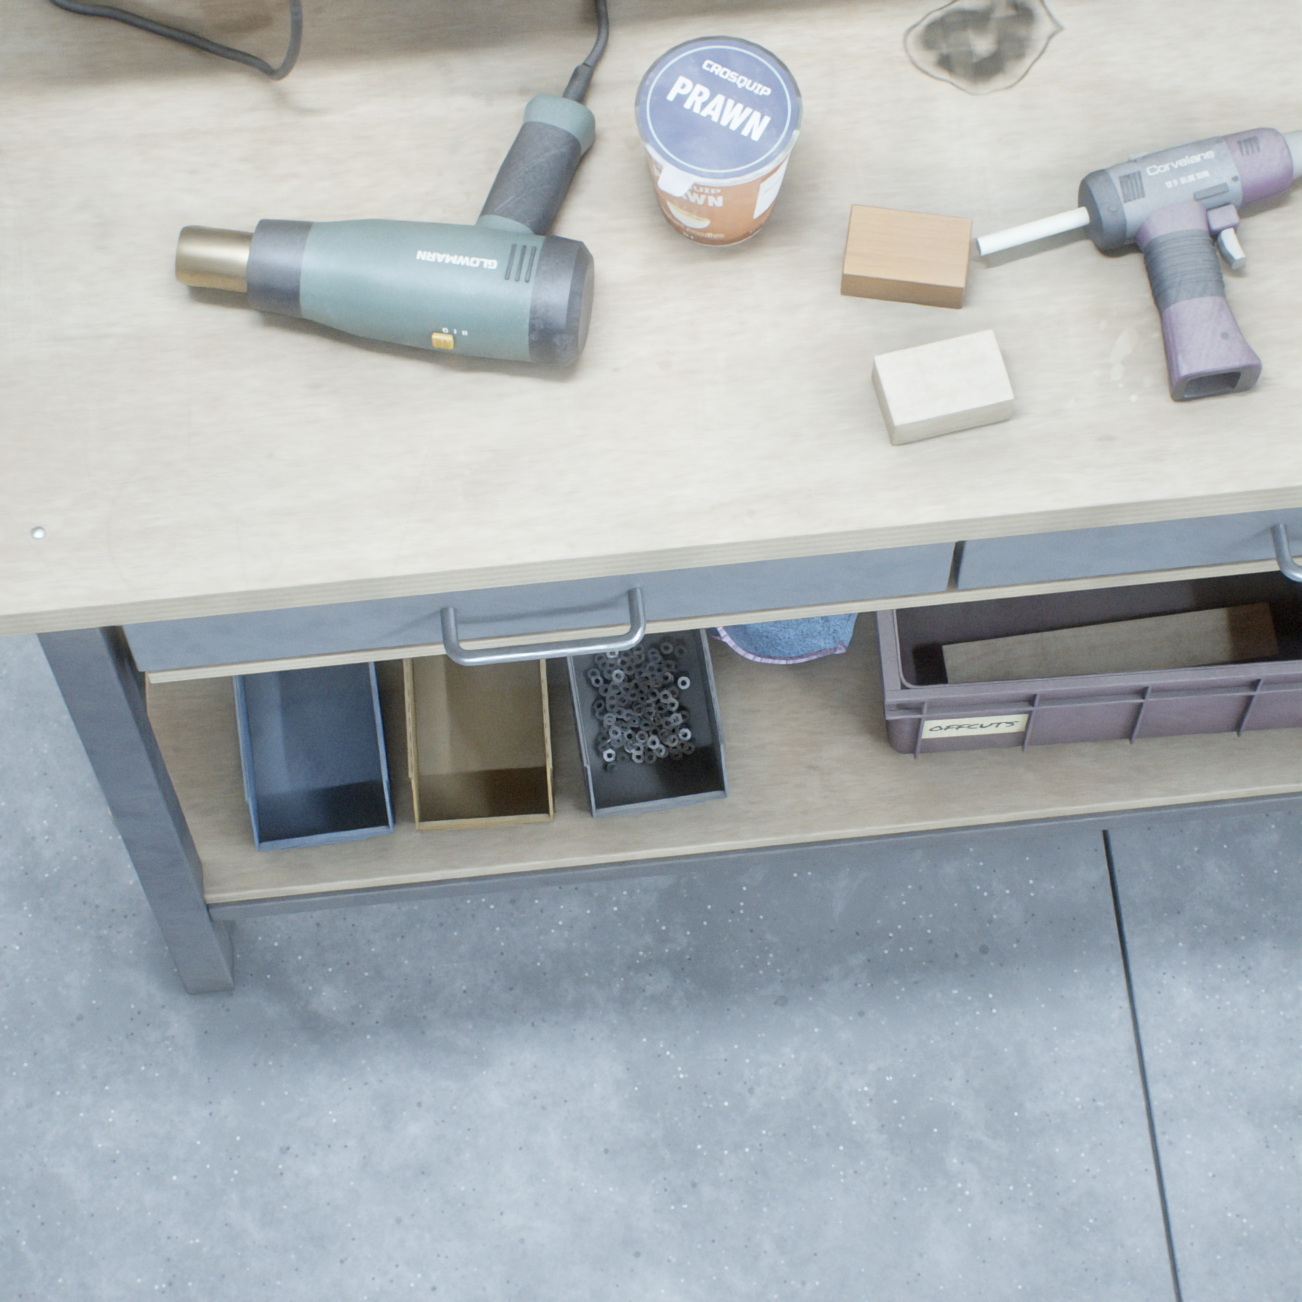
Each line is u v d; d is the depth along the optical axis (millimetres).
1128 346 2292
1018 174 2336
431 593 2270
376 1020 3068
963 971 3082
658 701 2933
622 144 2344
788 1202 3011
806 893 3107
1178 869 3114
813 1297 2982
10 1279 2990
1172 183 2283
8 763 3151
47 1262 2994
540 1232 3002
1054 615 2955
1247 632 2924
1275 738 2924
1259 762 2916
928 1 2382
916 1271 2990
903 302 2303
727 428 2272
